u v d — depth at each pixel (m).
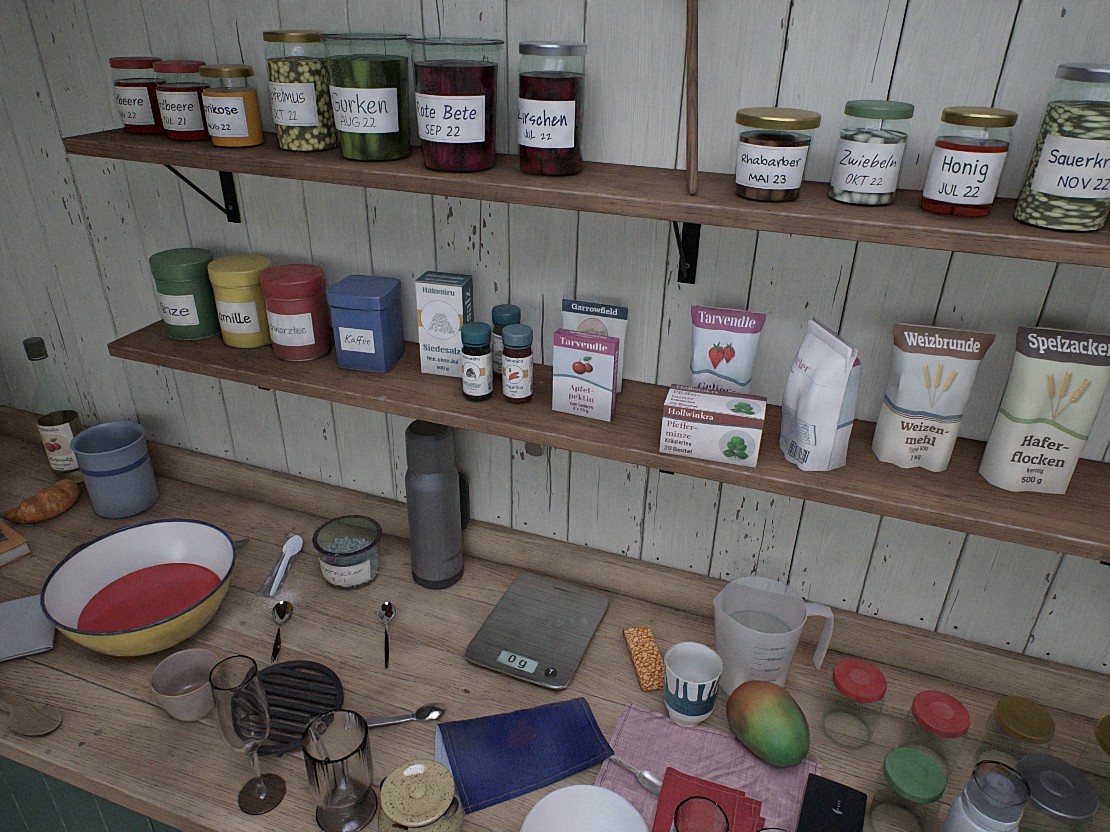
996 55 0.854
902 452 0.967
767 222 0.837
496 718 1.103
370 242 1.242
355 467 1.474
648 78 0.988
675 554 1.302
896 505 0.908
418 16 1.055
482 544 1.414
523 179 0.948
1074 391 0.869
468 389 1.098
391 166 1.001
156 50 1.222
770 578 1.257
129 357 1.256
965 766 1.066
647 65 0.981
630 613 1.313
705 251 1.059
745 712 1.047
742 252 1.043
